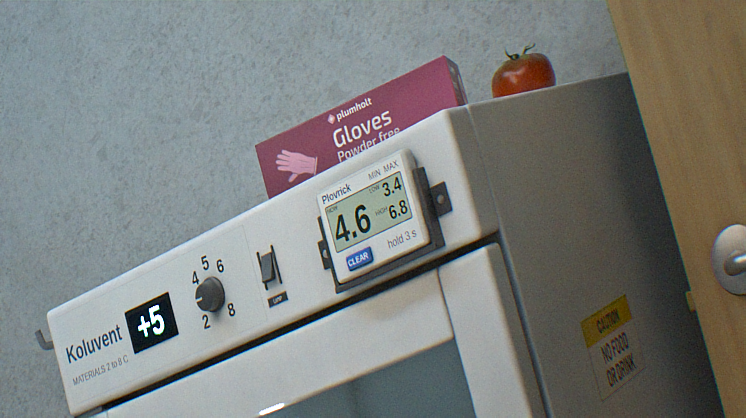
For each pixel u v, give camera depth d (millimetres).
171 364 1569
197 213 2361
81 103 2519
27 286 2622
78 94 2523
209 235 1529
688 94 1574
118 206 2472
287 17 2232
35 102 2591
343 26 2166
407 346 1378
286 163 1626
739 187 1540
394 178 1354
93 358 1643
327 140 1610
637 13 1609
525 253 1385
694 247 1572
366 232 1376
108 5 2470
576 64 1925
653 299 1615
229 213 2319
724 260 1545
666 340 1612
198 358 1545
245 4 2283
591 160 1587
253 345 1559
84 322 1650
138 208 2443
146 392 1661
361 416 2061
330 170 1428
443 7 2055
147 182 2428
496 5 2000
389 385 2028
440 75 1567
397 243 1354
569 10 1928
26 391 2635
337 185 1396
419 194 1342
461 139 1349
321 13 2191
